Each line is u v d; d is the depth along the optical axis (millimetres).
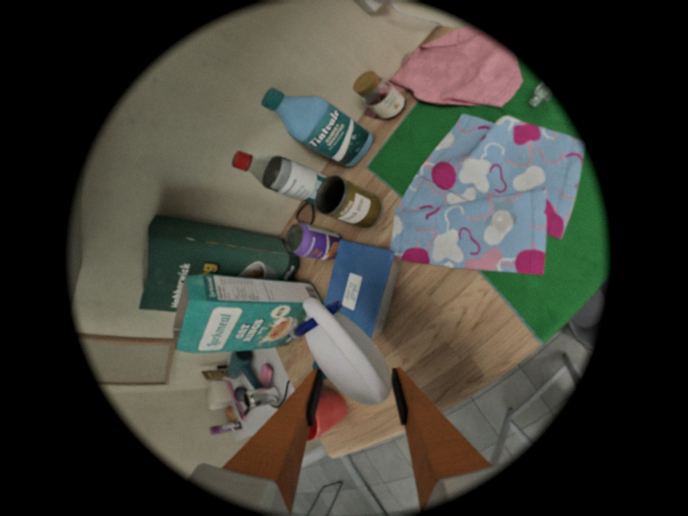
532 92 262
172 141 375
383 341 424
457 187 360
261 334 504
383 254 386
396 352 402
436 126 396
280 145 508
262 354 866
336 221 549
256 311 435
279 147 511
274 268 565
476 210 324
